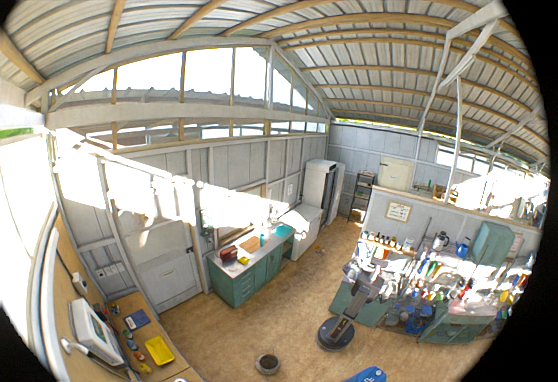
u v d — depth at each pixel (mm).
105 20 597
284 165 3629
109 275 1279
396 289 1520
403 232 1733
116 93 1359
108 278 1298
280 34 2311
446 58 1180
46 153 745
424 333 965
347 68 2780
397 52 1852
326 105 4766
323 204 4060
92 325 397
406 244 1608
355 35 1957
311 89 3936
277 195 3651
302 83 3681
